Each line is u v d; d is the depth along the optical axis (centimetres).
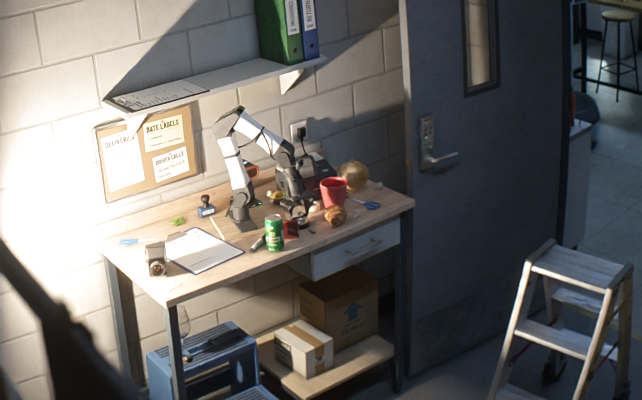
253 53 349.0
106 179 331.8
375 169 385.7
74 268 335.7
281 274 375.3
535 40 331.7
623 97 602.3
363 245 314.7
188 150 343.2
